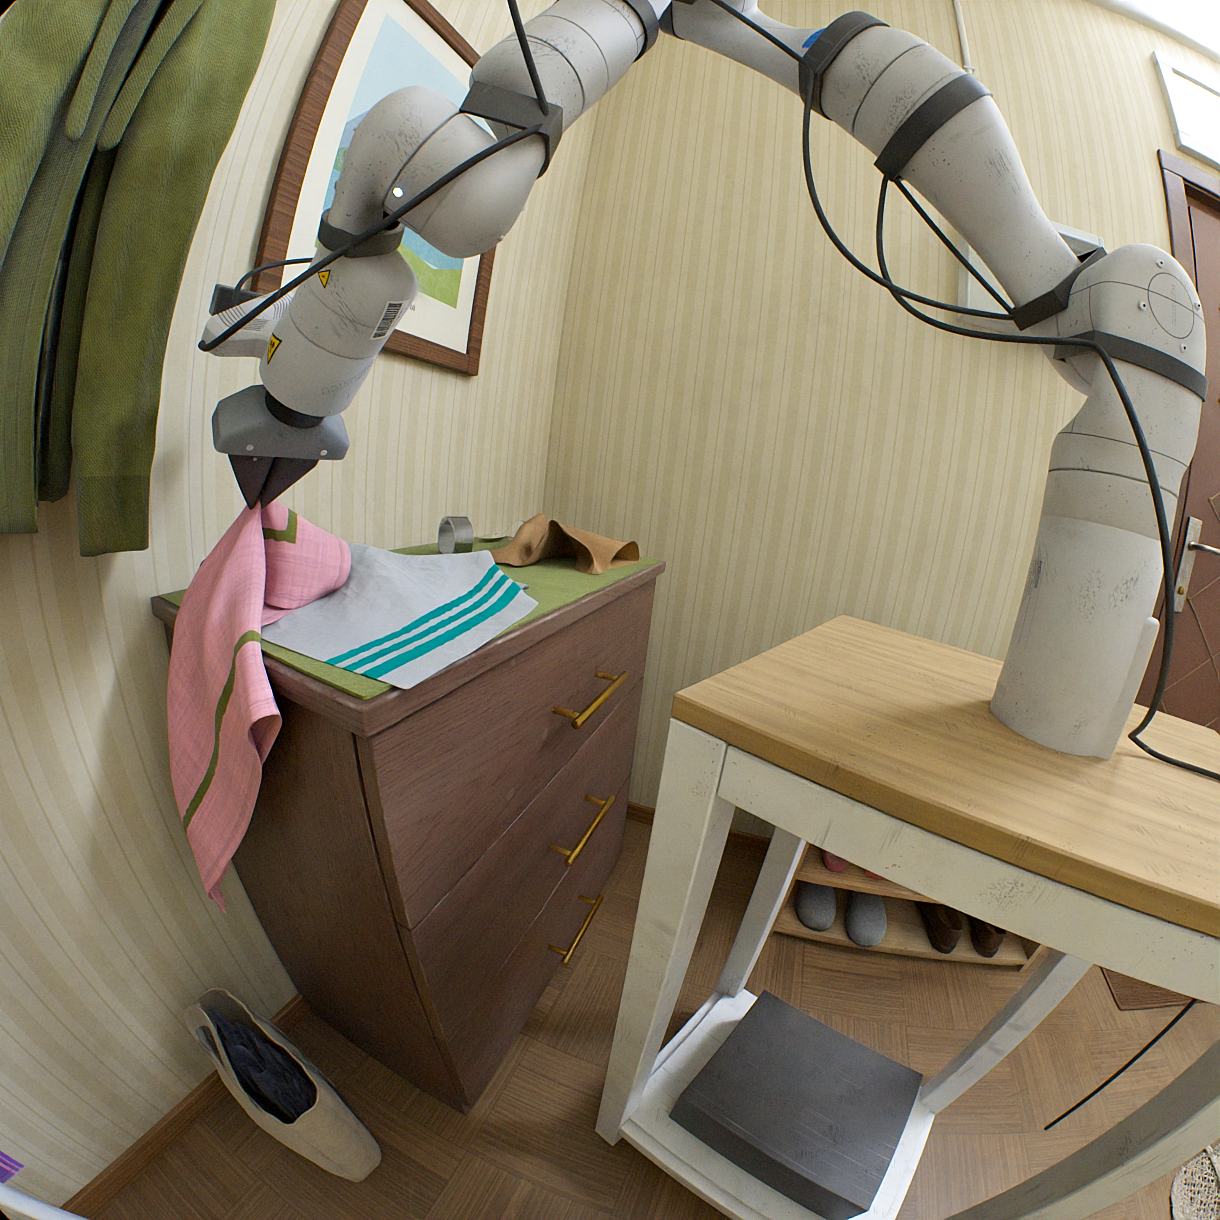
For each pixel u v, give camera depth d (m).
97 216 0.142
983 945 0.781
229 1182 0.236
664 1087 0.489
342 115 0.354
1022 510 0.836
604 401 1.079
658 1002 0.322
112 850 0.305
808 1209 0.301
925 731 0.244
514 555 0.674
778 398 0.957
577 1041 0.655
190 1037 0.348
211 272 0.319
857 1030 0.682
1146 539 0.180
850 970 0.830
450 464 0.822
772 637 1.084
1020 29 0.450
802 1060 0.461
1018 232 0.201
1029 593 0.252
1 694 0.198
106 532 0.225
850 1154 0.323
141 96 0.106
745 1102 0.406
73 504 0.256
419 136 0.146
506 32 0.508
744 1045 0.489
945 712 0.272
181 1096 0.296
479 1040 0.466
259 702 0.256
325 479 0.567
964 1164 0.373
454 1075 0.422
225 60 0.138
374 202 0.175
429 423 0.741
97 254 0.149
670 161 0.874
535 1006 0.715
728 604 1.100
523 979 0.589
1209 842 0.123
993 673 0.363
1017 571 0.868
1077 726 0.216
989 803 0.175
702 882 0.294
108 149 0.108
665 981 0.313
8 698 0.205
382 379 0.615
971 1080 0.382
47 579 0.241
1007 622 0.898
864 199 0.773
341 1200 0.289
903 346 0.843
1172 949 0.100
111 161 0.127
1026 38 0.457
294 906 0.415
